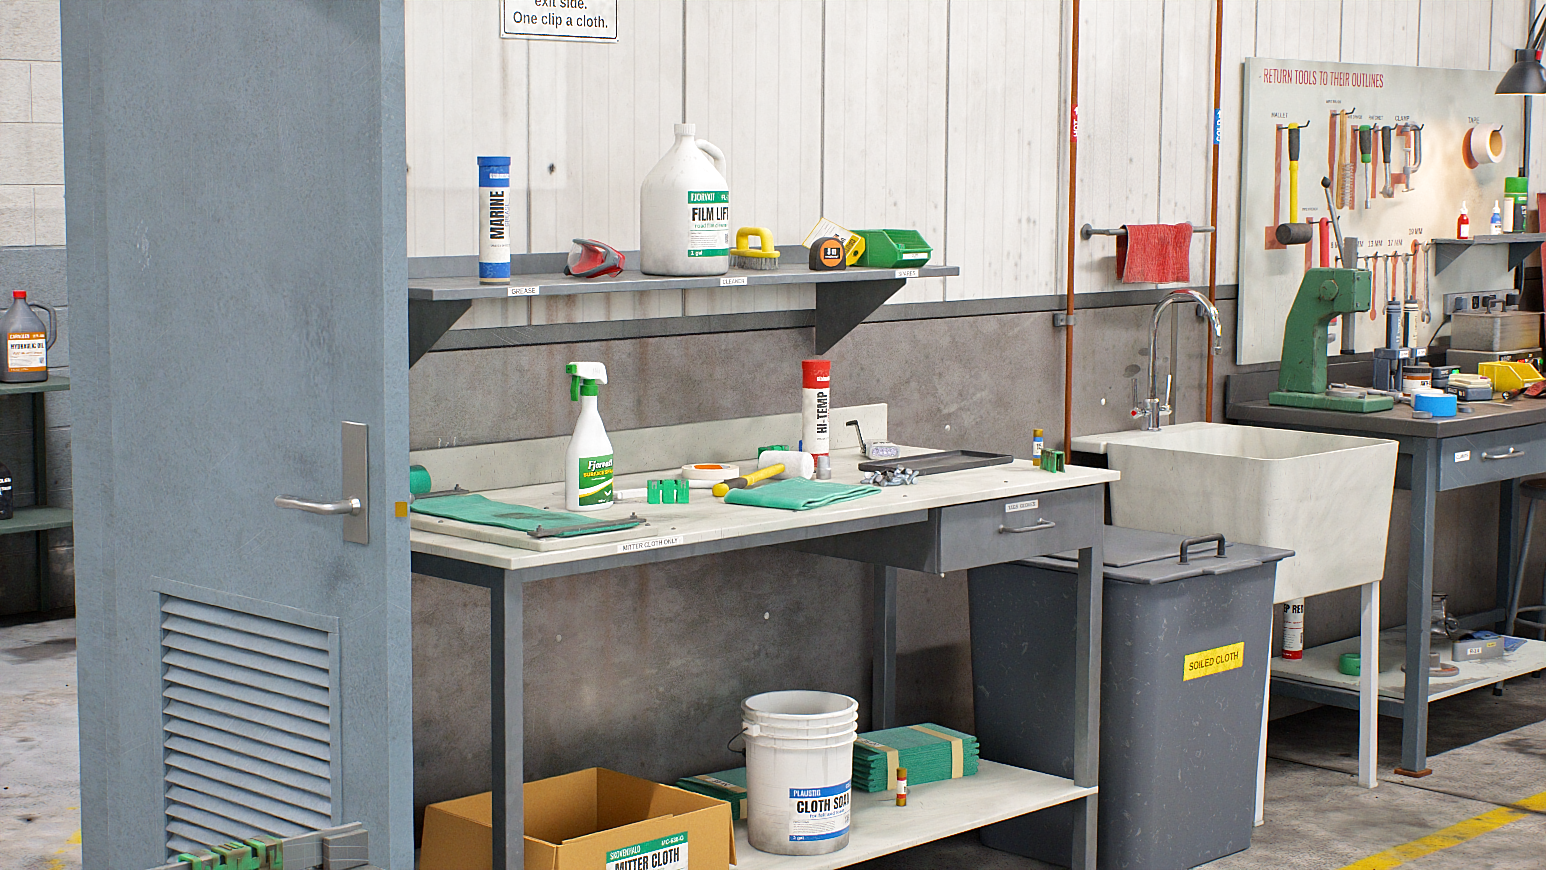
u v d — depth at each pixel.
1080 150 5.933
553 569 4.023
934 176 5.563
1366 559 5.902
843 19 5.309
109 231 4.070
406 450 3.622
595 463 4.422
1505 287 7.397
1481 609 7.528
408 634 3.653
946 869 5.335
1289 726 6.692
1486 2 7.242
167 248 3.953
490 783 4.786
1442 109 7.050
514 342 4.733
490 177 4.317
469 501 4.371
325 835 1.832
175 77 3.899
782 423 5.254
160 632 4.049
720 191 4.695
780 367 5.261
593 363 4.425
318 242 3.668
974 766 5.211
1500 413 6.225
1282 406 6.365
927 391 5.608
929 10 5.504
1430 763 6.292
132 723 4.138
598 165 4.849
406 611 3.647
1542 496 6.963
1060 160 5.881
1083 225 5.958
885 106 5.427
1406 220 6.962
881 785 5.076
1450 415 6.142
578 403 4.864
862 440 5.224
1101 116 5.980
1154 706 5.170
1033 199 5.821
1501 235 7.076
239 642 3.899
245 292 3.810
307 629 3.789
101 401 4.199
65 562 8.326
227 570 3.904
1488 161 7.136
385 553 3.612
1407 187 6.880
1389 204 6.890
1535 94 6.913
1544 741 6.537
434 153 4.562
